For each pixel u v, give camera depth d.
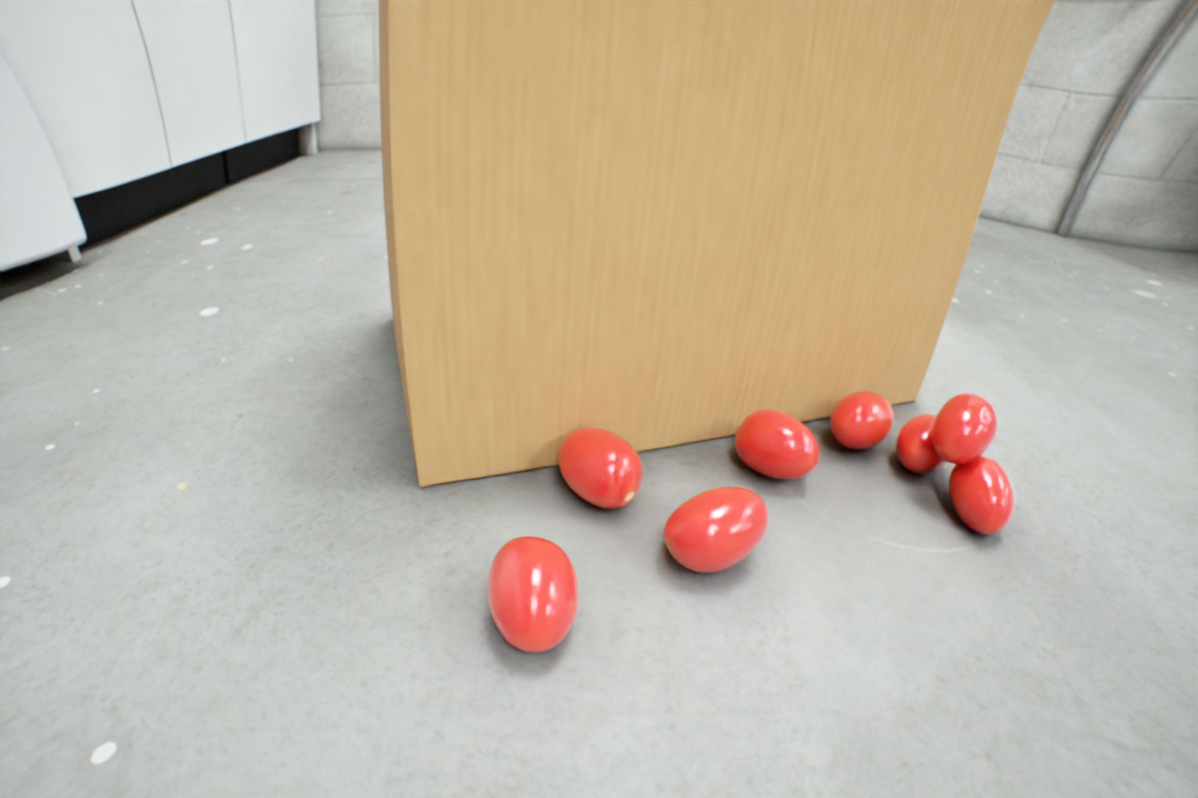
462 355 0.374
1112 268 1.257
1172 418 0.587
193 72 0.974
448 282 0.345
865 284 0.458
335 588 0.337
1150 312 0.957
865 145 0.385
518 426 0.419
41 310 0.639
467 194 0.320
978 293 0.915
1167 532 0.412
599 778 0.252
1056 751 0.258
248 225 0.961
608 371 0.419
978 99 0.393
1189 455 0.518
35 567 0.313
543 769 0.255
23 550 0.323
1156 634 0.324
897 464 0.479
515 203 0.332
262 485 0.406
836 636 0.328
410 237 0.322
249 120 1.196
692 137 0.343
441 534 0.384
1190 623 0.334
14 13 0.669
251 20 1.114
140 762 0.228
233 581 0.329
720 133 0.347
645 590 0.356
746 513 0.350
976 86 0.386
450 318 0.357
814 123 0.363
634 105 0.321
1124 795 0.243
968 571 0.373
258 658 0.287
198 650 0.283
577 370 0.410
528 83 0.296
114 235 0.924
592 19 0.286
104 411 0.463
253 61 1.157
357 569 0.351
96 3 0.762
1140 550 0.392
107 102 0.797
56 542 0.331
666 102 0.326
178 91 0.946
